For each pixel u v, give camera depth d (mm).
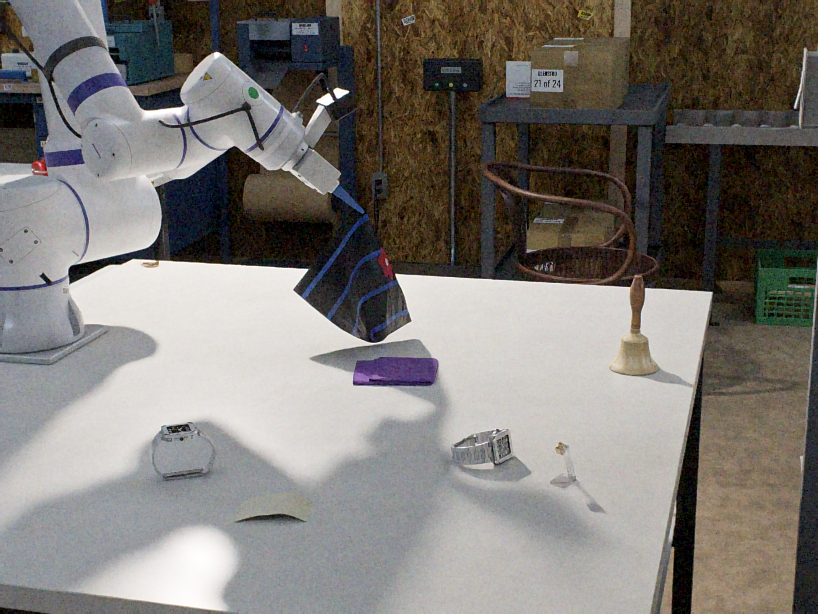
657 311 2500
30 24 2107
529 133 5274
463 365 2197
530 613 1387
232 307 2566
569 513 1627
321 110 2152
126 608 1434
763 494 3439
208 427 1932
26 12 2107
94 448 1858
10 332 2246
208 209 5709
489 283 2720
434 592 1434
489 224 4619
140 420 1964
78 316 2333
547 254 4293
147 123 2074
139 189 2405
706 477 3551
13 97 5141
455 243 5556
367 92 5593
